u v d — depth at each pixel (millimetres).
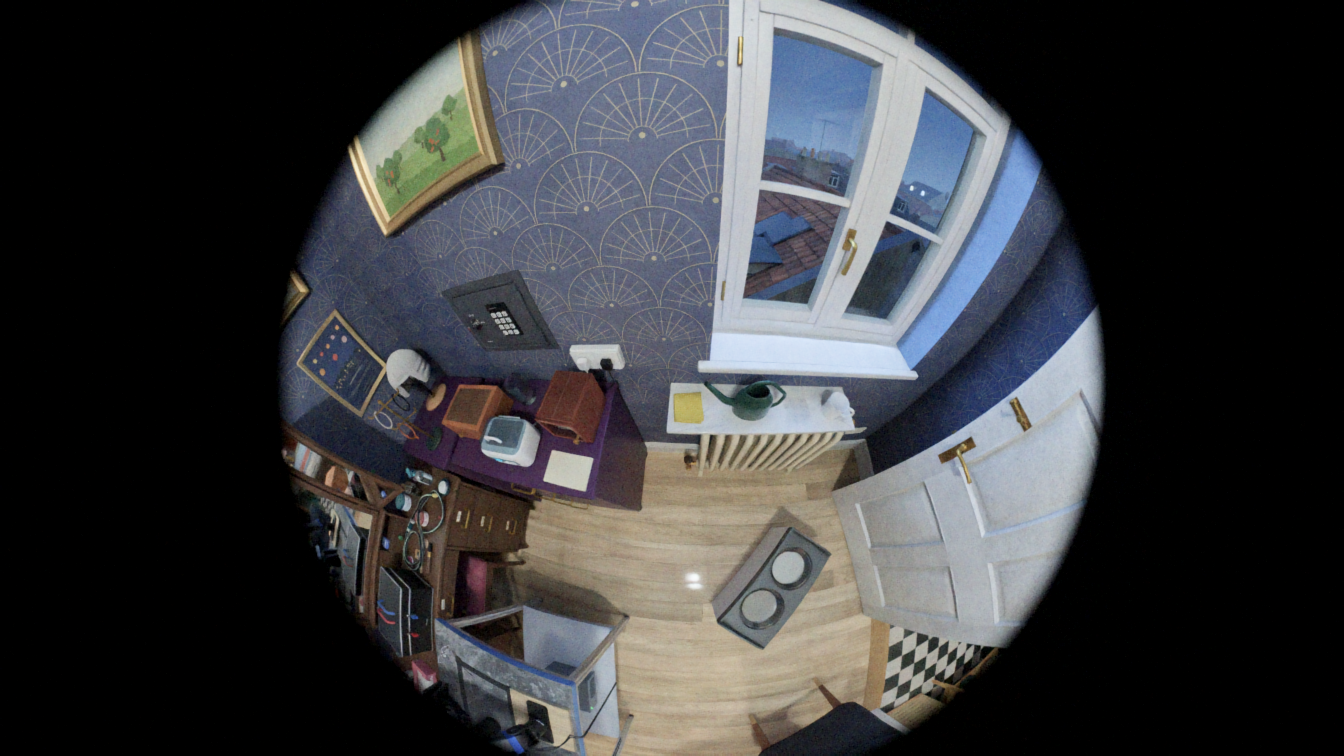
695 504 1367
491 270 470
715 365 763
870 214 446
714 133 266
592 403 702
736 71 218
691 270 510
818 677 595
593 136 259
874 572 836
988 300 392
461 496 700
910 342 750
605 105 213
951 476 511
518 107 174
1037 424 197
